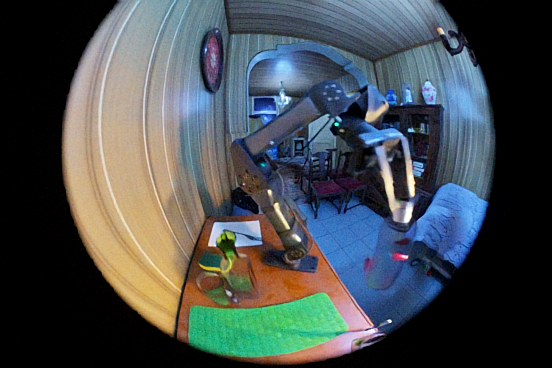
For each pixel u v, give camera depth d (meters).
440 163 0.805
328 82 0.217
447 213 0.332
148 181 0.231
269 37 1.352
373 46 1.289
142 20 0.085
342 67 2.319
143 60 0.165
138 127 0.202
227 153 1.468
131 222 0.129
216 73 0.917
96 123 0.066
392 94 1.375
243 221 0.600
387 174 0.136
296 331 0.088
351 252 1.030
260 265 0.342
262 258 0.376
